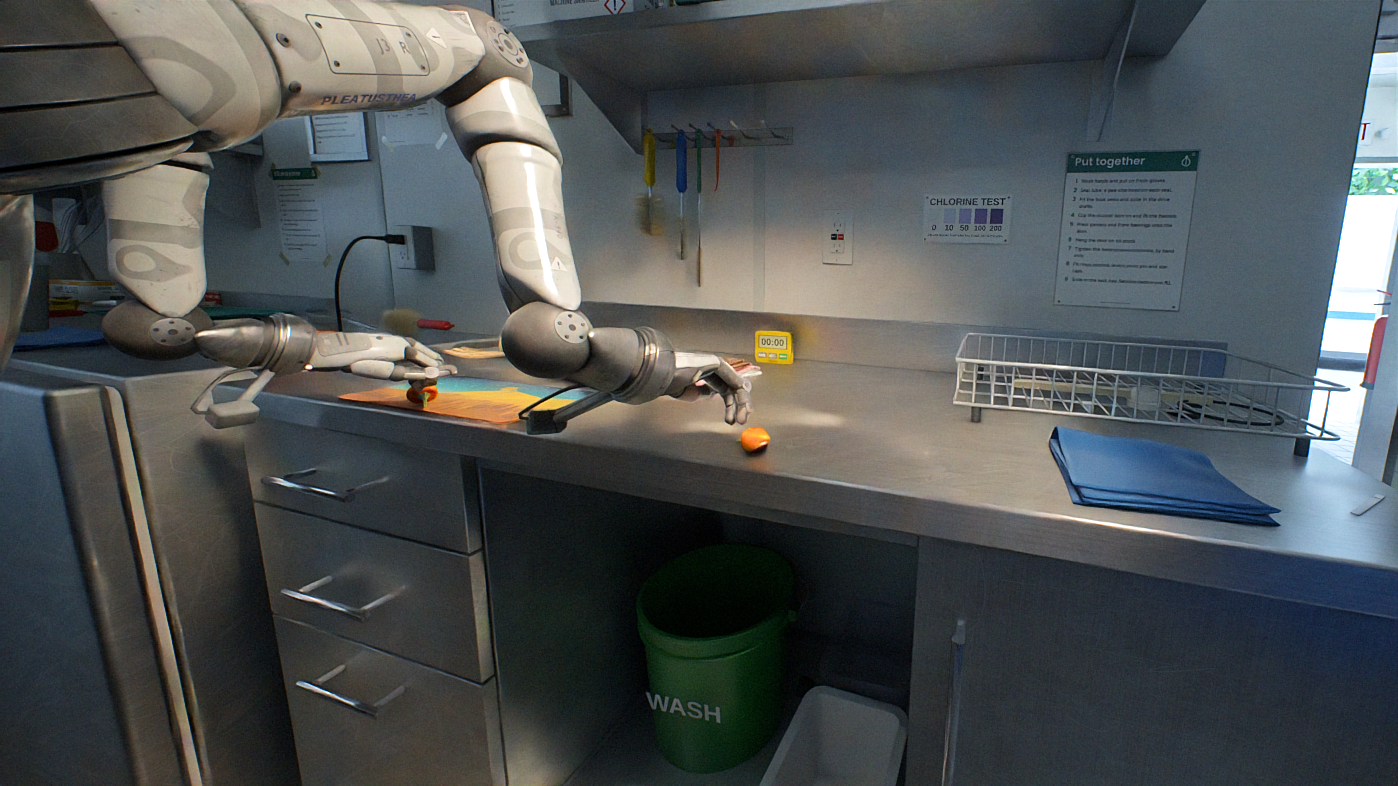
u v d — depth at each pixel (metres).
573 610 0.775
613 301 1.199
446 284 1.339
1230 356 0.866
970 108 0.923
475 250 1.294
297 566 0.715
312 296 1.496
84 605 0.680
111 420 0.681
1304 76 0.784
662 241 1.139
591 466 0.512
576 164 1.173
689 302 1.142
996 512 0.403
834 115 0.992
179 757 0.762
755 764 0.825
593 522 0.802
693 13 0.780
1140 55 0.832
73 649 0.711
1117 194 0.876
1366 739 0.372
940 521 0.417
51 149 0.150
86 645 0.697
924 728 0.472
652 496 0.546
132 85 0.165
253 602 0.830
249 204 1.498
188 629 0.761
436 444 0.570
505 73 0.338
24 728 0.809
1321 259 0.812
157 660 0.734
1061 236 0.910
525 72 0.353
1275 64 0.792
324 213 1.430
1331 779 0.382
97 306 1.506
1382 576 0.337
